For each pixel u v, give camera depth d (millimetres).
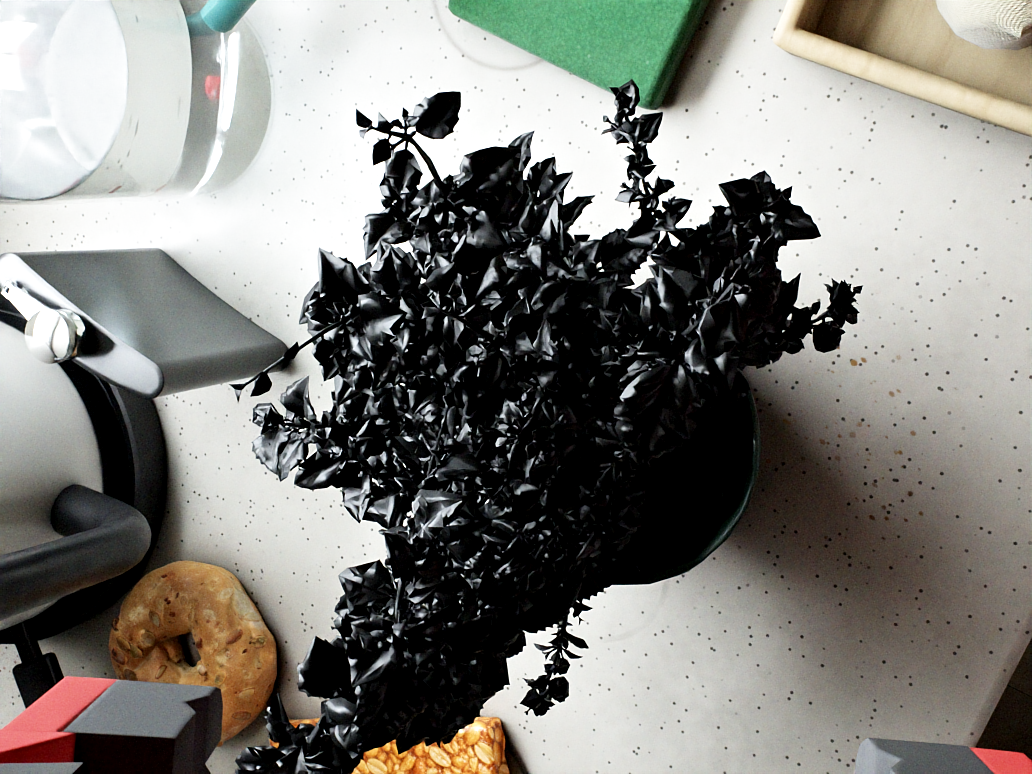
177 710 116
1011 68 465
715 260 367
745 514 527
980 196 479
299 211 587
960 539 498
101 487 607
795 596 524
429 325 362
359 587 342
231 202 600
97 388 618
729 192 341
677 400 311
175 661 632
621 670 557
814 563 520
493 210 350
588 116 530
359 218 576
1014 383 483
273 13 578
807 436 514
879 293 496
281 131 585
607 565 464
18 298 525
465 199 331
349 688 390
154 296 570
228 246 604
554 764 575
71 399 601
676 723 551
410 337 358
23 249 647
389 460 373
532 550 404
